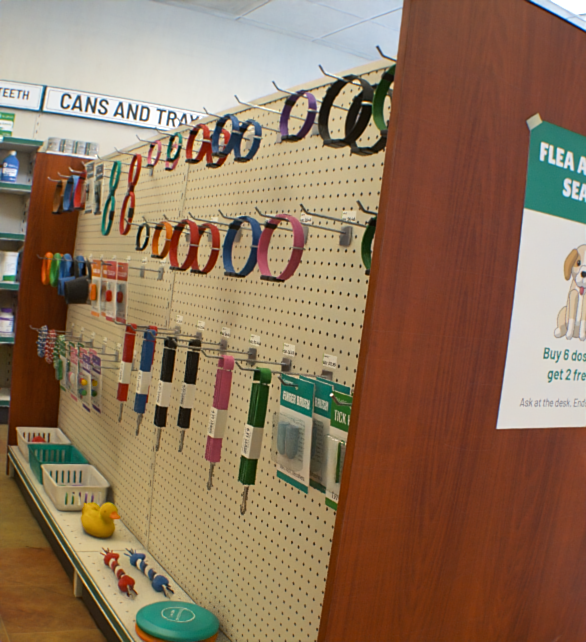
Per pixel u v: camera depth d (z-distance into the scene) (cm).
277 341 152.7
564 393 106.9
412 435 93.8
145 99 454.7
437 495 98.0
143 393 181.0
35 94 410.9
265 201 159.8
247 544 160.9
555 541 112.8
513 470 104.5
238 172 172.3
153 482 212.2
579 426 110.1
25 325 304.9
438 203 89.2
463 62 87.3
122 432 238.7
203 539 181.0
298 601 141.9
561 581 115.9
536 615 114.4
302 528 141.7
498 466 102.7
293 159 150.1
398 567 97.1
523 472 105.7
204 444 182.1
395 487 94.1
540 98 94.7
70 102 422.8
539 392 104.0
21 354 306.3
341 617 94.0
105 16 428.8
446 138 88.1
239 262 169.4
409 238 88.0
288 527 146.2
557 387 105.8
